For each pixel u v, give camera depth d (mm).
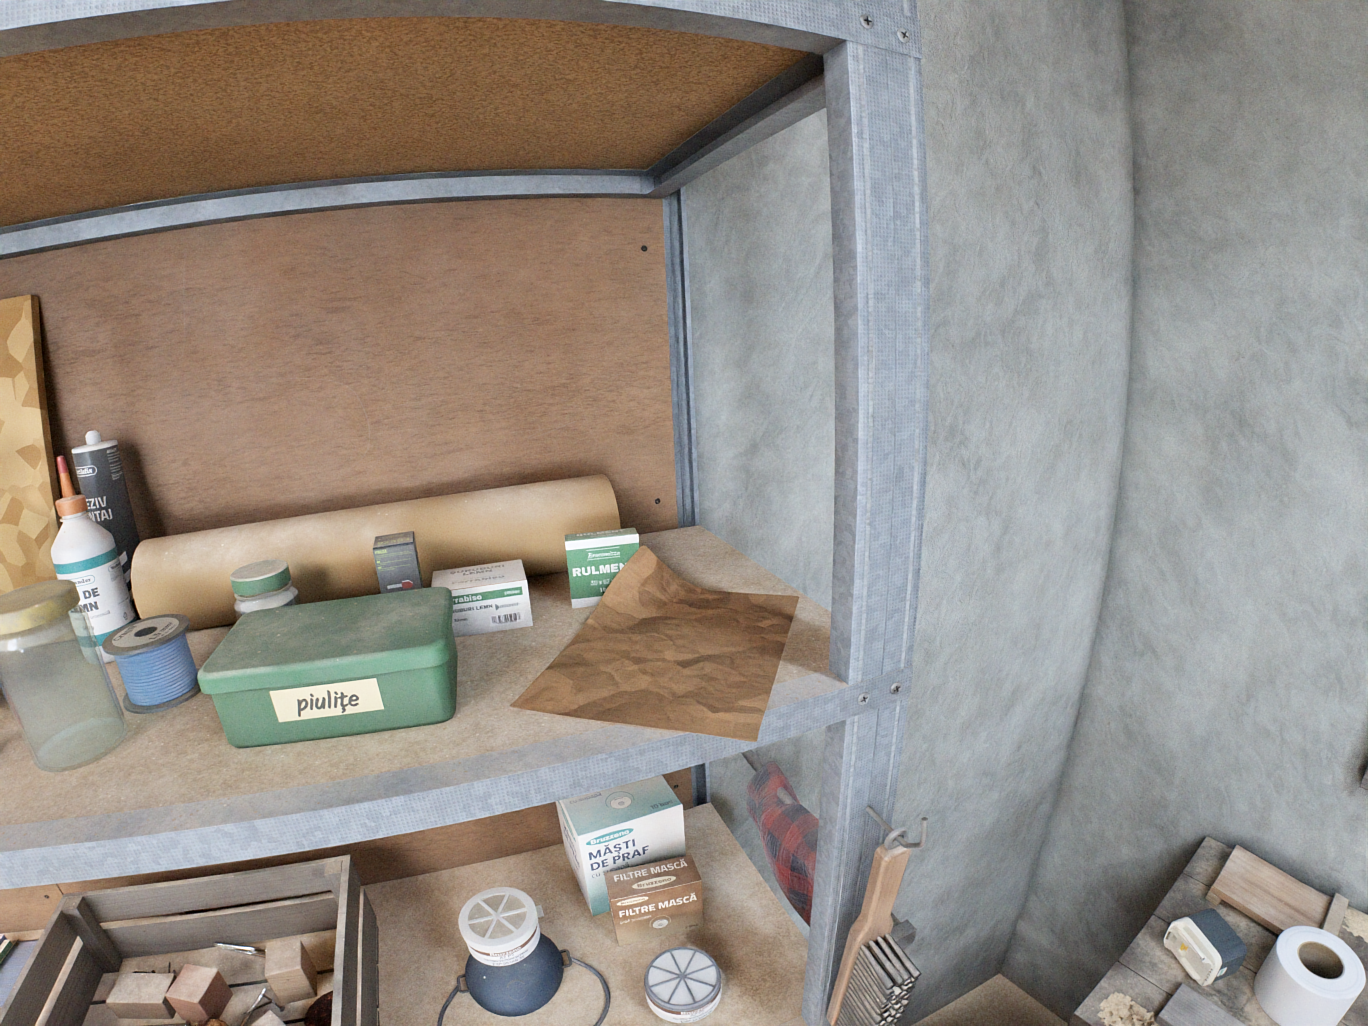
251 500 633
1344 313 798
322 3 240
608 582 609
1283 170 823
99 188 427
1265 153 840
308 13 246
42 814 289
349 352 640
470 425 710
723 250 800
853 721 464
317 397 638
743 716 421
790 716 438
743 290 824
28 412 488
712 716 423
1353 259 765
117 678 461
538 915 657
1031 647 1248
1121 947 1320
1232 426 1012
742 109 488
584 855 729
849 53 336
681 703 441
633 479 800
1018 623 1208
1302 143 782
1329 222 783
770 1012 613
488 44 334
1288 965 705
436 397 688
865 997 496
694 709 432
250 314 588
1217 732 1103
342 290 620
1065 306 1059
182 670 438
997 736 1283
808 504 942
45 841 268
